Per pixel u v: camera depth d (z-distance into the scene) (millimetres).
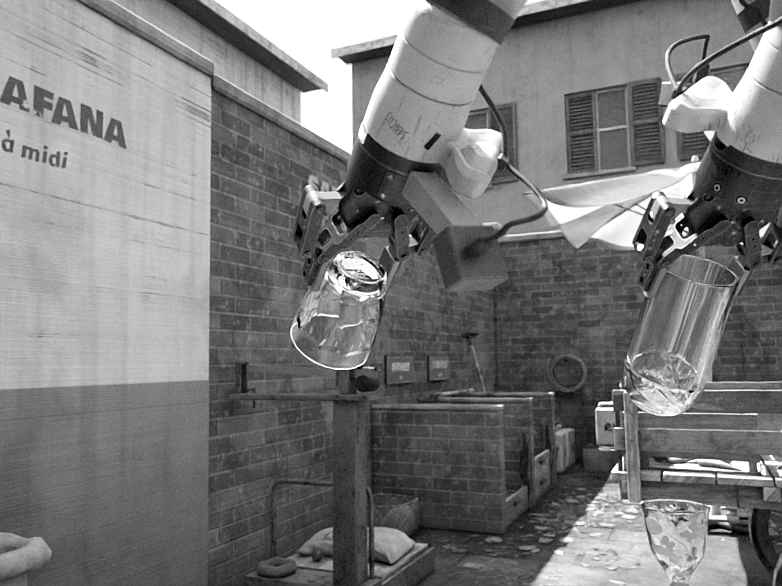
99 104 2464
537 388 6919
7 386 2078
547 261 6978
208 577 2865
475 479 4051
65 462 2249
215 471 2942
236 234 3167
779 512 2891
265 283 3361
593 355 6719
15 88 2157
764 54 500
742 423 2250
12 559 1568
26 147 2179
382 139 513
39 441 2165
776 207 551
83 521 2302
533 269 7031
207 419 2908
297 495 3524
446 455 4136
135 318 2568
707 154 566
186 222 2857
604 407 6391
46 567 2164
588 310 6772
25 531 2104
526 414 4753
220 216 3066
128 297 2542
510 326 7084
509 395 5615
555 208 4001
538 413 5511
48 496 2184
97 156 2443
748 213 585
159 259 2700
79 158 2370
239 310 3157
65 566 2228
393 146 511
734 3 740
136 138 2621
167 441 2683
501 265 480
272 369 2979
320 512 3725
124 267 2532
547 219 4059
